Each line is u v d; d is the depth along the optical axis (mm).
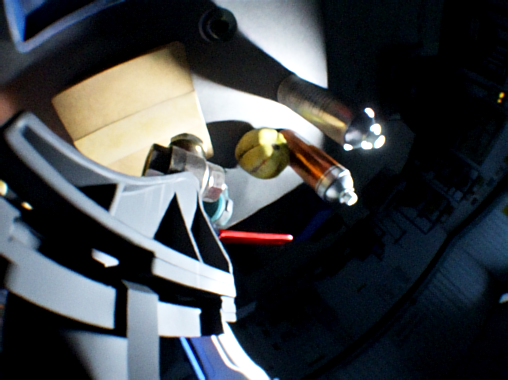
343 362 2977
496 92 2067
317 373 2858
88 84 152
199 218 110
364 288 4365
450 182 3890
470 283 3361
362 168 3131
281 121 407
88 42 158
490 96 2221
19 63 102
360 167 3054
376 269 4680
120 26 173
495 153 2827
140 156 232
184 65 206
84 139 174
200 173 140
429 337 2775
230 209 366
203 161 148
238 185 439
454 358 1962
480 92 2747
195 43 240
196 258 68
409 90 2058
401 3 1580
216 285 65
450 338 2477
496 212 3033
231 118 339
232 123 346
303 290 4646
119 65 164
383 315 3675
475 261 3766
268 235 159
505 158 2600
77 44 149
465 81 1389
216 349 162
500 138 2621
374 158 3226
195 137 164
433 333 2812
